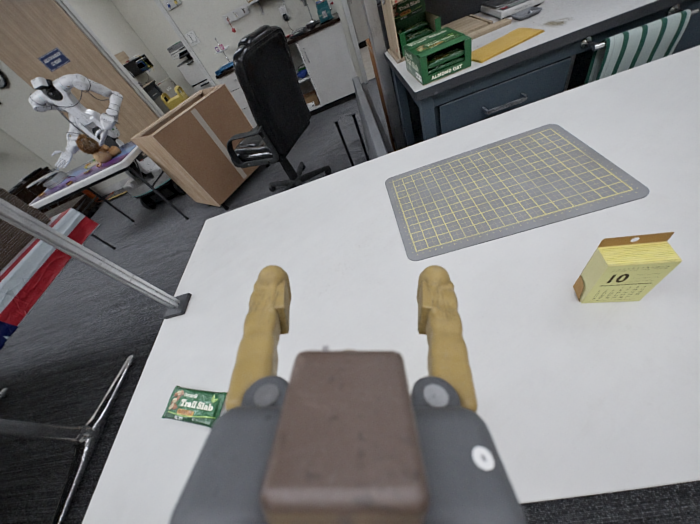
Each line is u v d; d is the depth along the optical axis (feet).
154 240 8.609
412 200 2.059
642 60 2.410
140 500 1.338
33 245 2.983
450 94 2.703
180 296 2.223
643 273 1.008
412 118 4.512
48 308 8.179
